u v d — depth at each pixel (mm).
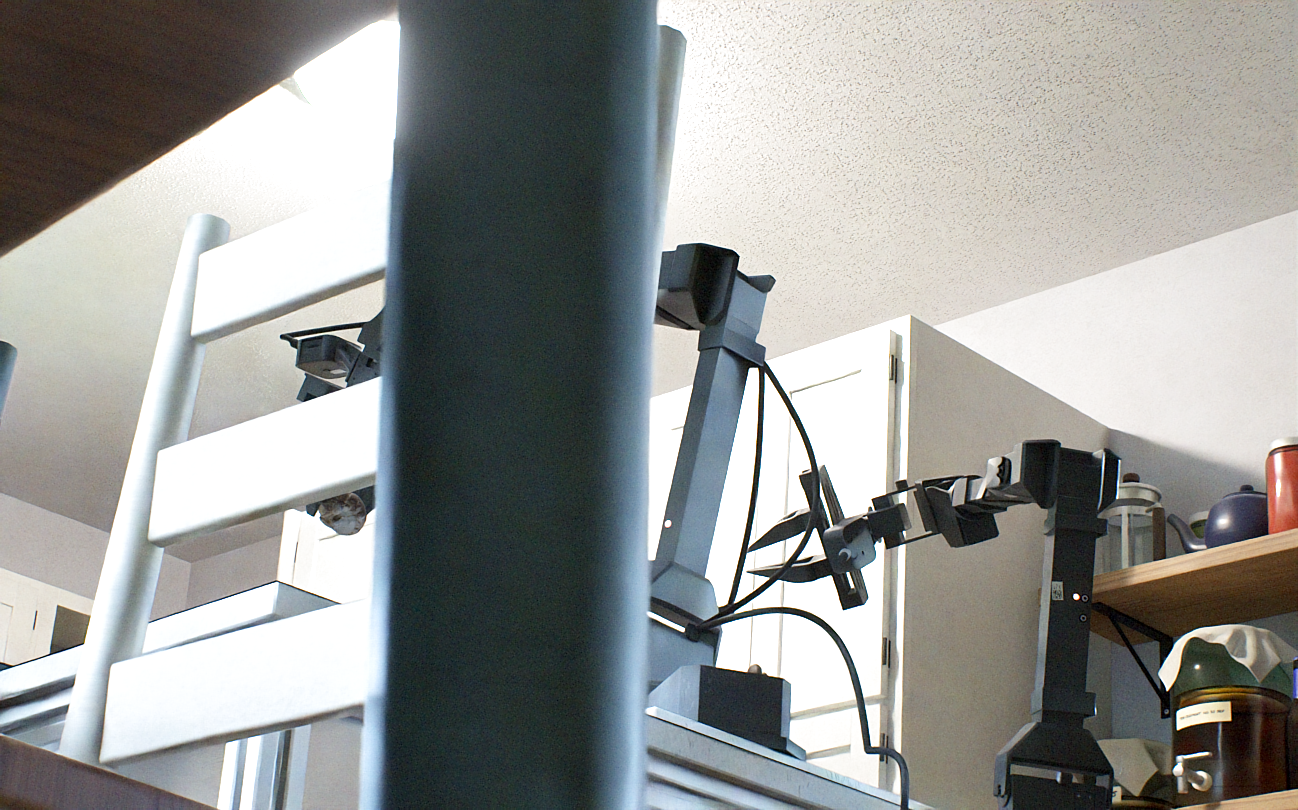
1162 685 4472
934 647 4211
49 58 440
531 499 309
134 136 462
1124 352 4783
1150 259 4814
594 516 312
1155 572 4256
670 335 5248
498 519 307
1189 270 4743
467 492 310
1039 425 4587
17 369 5607
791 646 4300
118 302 5275
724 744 1787
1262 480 4481
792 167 4601
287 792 1532
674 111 1298
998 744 4271
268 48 432
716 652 2085
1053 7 4092
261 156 4689
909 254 4868
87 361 5546
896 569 4216
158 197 4856
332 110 4354
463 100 335
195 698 1338
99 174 476
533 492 309
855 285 4997
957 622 4272
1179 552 4549
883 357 4367
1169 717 4443
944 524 2721
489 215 325
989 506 2645
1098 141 4453
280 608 1549
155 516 1436
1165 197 4612
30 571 6278
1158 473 4637
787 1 4125
